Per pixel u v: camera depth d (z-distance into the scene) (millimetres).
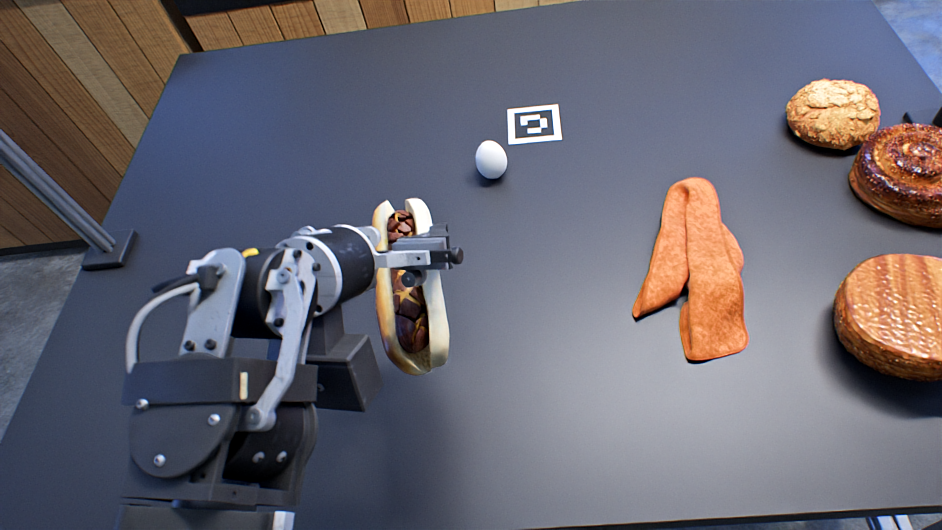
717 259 678
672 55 949
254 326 343
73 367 742
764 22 968
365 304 741
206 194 898
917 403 586
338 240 415
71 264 1899
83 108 1435
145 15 1249
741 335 649
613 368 649
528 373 658
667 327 669
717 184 781
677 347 653
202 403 298
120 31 1275
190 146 971
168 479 288
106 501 634
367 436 639
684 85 903
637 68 941
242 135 970
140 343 751
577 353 665
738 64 916
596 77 941
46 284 1862
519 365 665
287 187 884
